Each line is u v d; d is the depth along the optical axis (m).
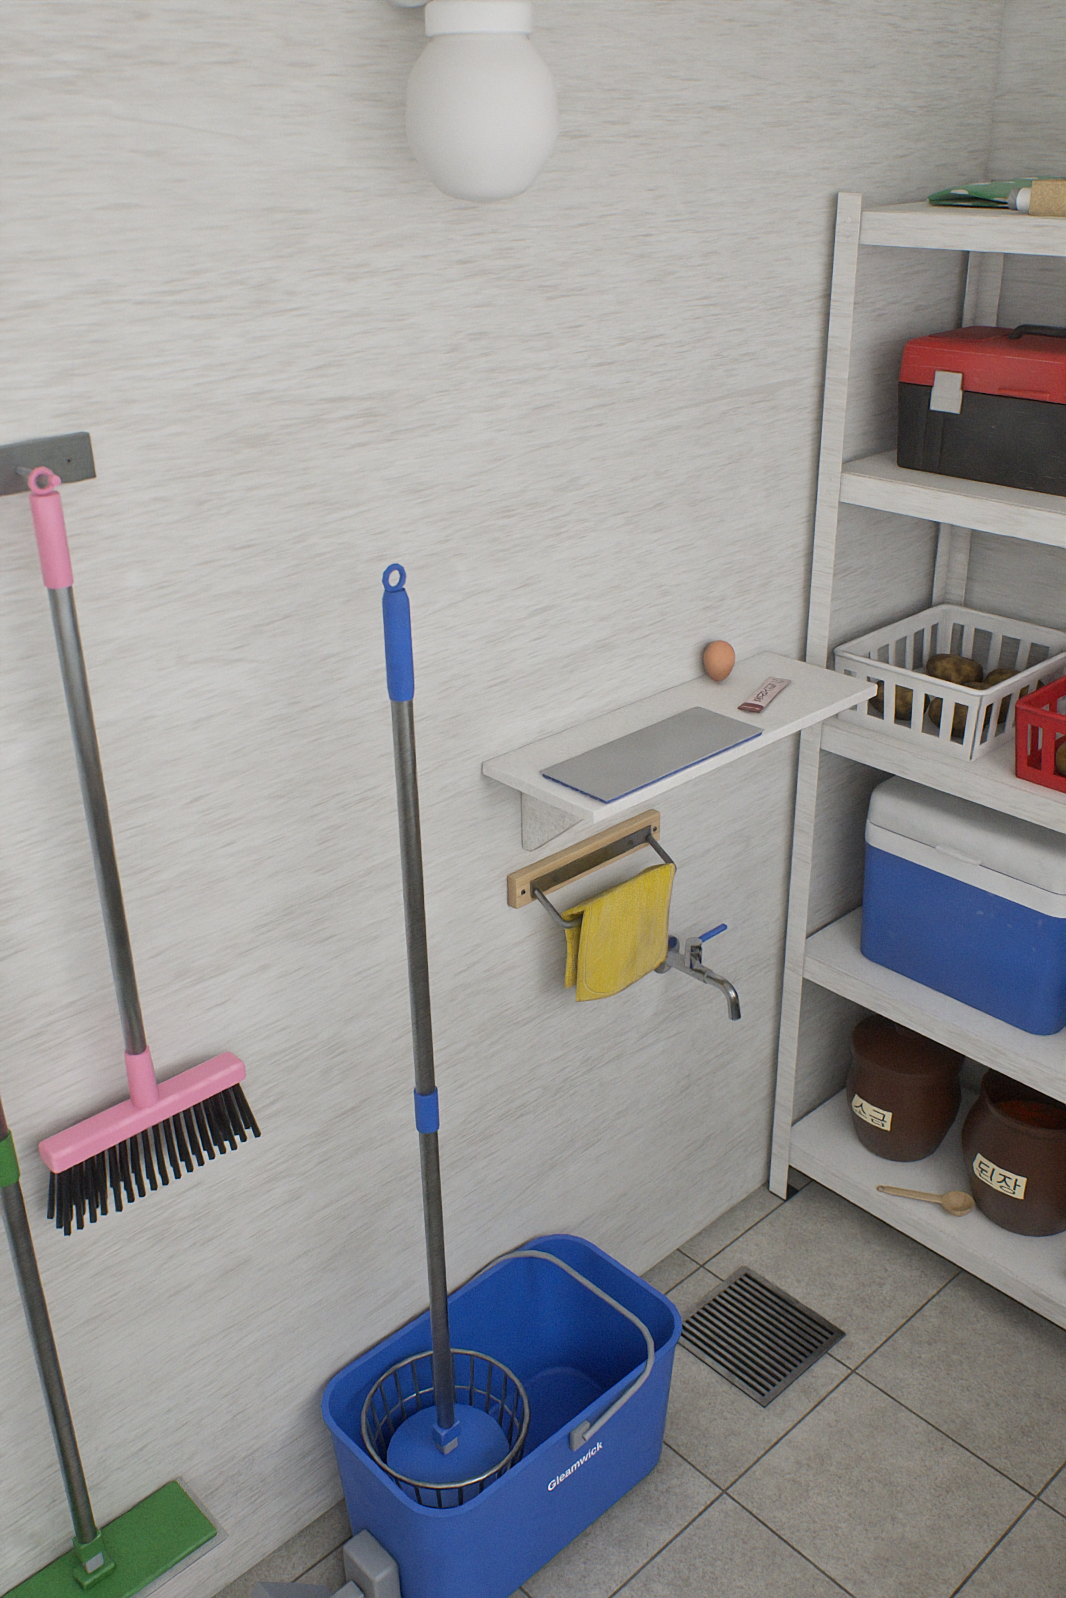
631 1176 2.227
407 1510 1.691
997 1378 2.137
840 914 2.423
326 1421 1.783
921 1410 2.087
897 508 1.894
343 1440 1.757
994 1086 2.268
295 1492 1.899
